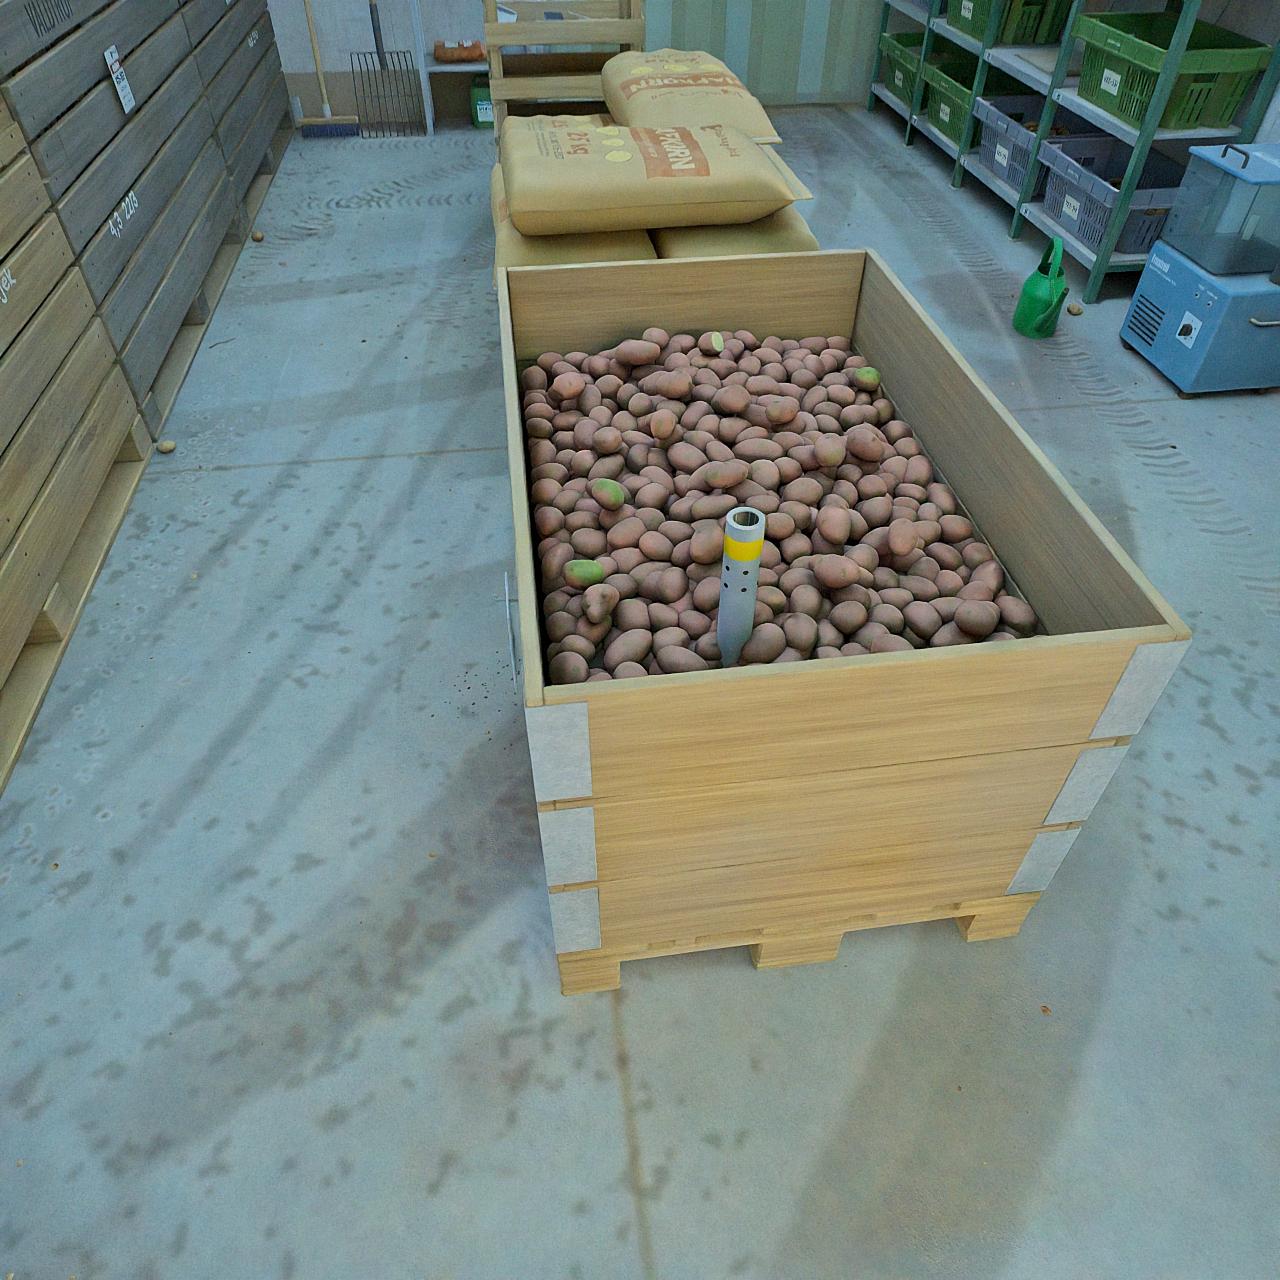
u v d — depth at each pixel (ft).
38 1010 4.914
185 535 7.896
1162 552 7.789
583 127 9.585
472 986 5.021
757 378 5.836
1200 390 9.512
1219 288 8.909
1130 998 4.989
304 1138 4.466
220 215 11.582
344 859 5.593
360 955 5.147
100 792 5.944
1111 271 11.040
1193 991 5.019
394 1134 4.481
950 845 4.445
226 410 9.396
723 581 4.053
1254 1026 4.882
